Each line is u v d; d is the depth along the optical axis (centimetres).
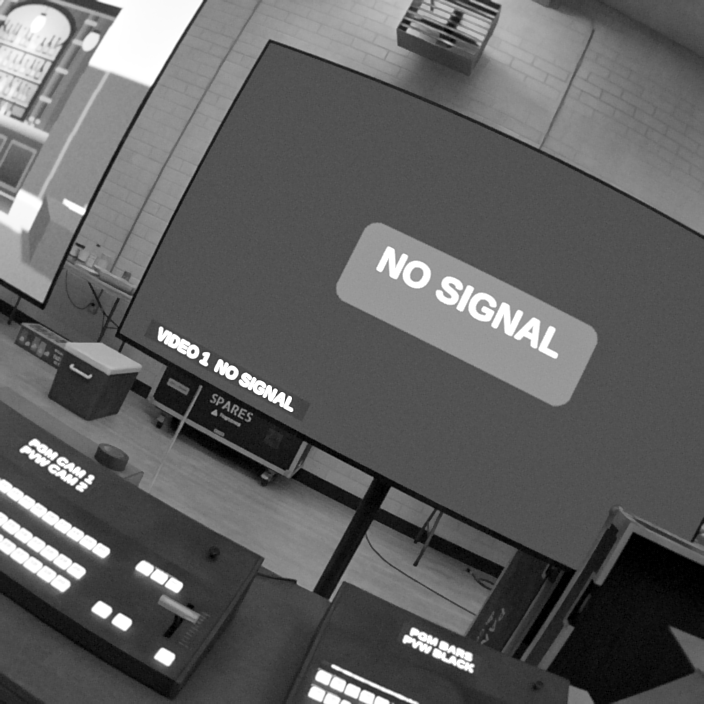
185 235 169.8
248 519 401.9
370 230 162.7
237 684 89.2
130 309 171.5
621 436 152.3
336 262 163.7
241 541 361.4
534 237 156.8
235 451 543.0
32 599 79.1
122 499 109.0
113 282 493.5
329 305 163.7
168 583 95.6
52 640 76.5
